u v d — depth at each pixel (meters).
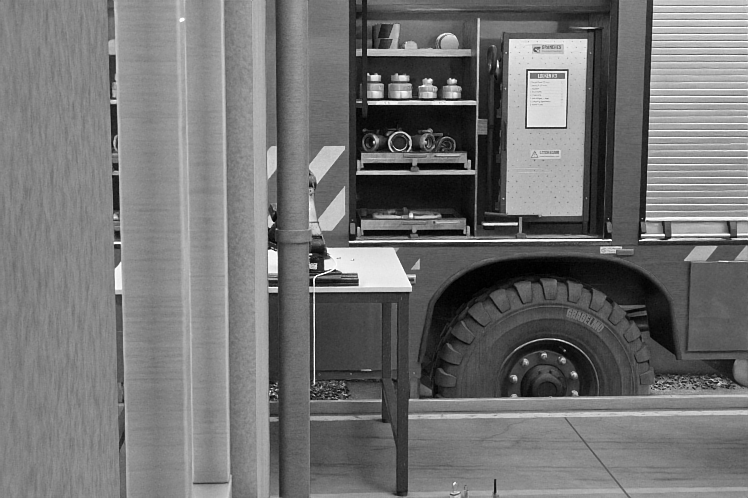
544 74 6.303
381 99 6.468
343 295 4.852
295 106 3.052
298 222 3.093
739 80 6.266
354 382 8.883
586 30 6.791
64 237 0.324
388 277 5.075
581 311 6.389
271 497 4.960
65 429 0.324
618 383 6.460
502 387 6.568
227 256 2.003
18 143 0.270
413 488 5.073
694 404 6.318
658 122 6.268
